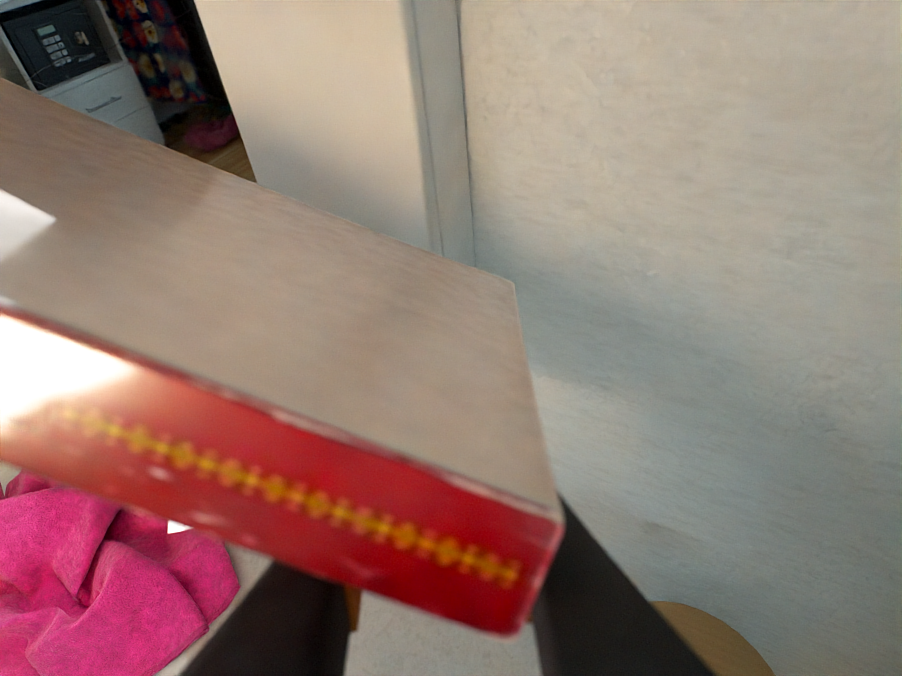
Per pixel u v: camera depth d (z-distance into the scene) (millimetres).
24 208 99
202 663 76
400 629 414
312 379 82
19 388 67
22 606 445
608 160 206
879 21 148
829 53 157
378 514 70
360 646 407
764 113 174
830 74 160
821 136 171
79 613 437
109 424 68
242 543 70
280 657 76
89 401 67
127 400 68
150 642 416
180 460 69
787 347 221
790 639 347
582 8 178
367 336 106
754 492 280
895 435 224
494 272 266
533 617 96
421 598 72
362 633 414
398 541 71
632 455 305
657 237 217
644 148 197
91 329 71
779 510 280
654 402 272
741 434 260
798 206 187
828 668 348
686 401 263
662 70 179
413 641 407
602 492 339
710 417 262
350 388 84
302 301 110
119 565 424
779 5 156
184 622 419
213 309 91
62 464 68
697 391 256
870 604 294
